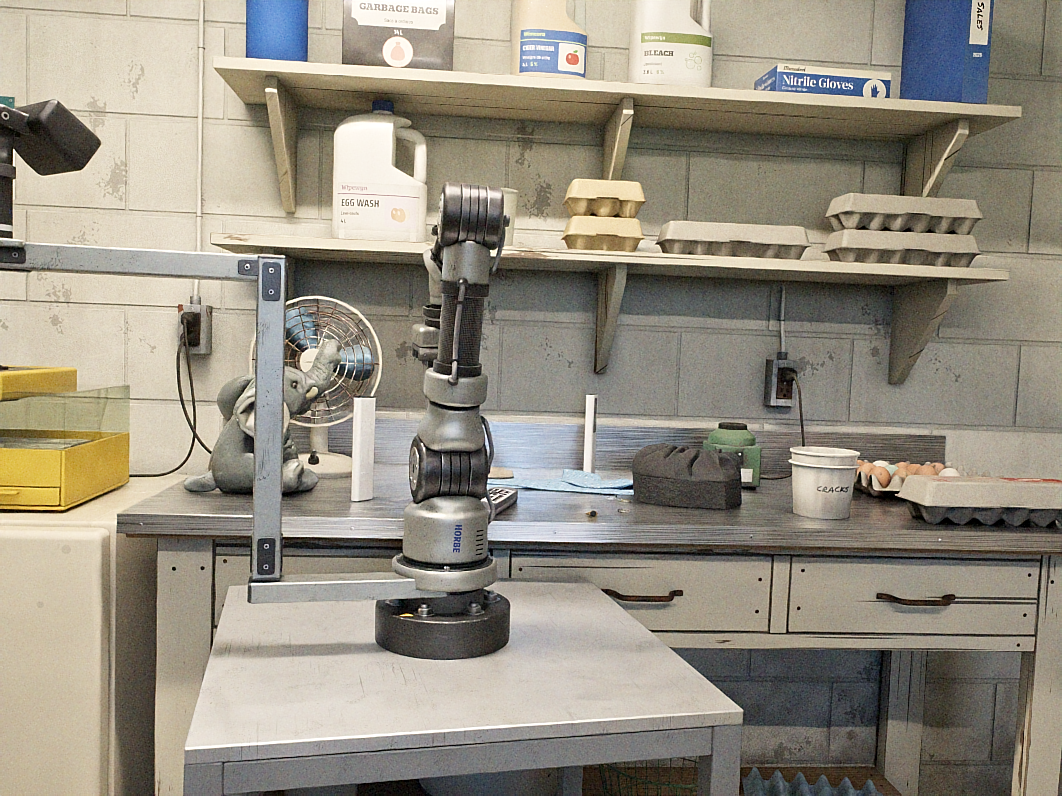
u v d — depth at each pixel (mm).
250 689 967
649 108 1848
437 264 1353
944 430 2119
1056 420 2141
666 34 1814
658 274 2010
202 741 841
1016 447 2137
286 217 1966
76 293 1940
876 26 2041
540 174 2003
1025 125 2085
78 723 1398
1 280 1925
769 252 1848
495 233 1049
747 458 1829
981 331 2110
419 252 1734
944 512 1523
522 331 2023
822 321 2077
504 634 1130
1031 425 2136
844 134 2004
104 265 999
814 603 1541
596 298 2032
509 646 1135
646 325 2046
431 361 1389
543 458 2042
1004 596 1568
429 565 1108
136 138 1928
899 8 2042
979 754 2183
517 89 1746
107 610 1424
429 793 1727
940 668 2159
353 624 1199
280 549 1062
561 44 1784
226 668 1025
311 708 924
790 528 1454
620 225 1815
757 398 2078
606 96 1771
